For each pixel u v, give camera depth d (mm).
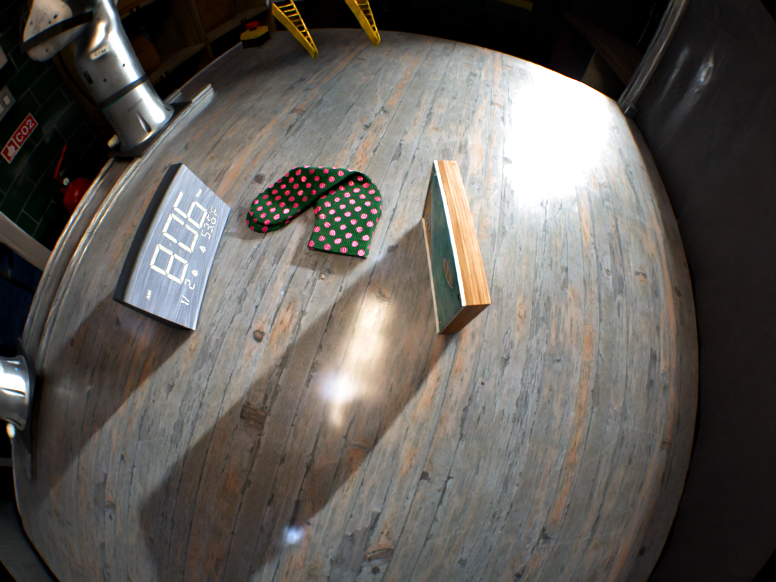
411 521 218
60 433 207
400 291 312
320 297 308
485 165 391
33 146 327
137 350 276
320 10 1102
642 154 454
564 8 1110
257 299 307
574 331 293
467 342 290
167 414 249
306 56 555
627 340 287
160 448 232
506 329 295
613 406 255
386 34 618
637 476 213
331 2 1047
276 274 319
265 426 254
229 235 340
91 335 278
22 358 213
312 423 257
